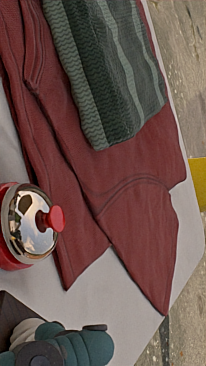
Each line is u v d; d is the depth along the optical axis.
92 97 0.475
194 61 4.175
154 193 0.638
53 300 0.413
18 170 0.402
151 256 0.601
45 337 0.215
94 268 0.485
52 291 0.414
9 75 0.398
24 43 0.427
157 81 0.597
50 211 0.350
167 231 0.668
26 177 0.410
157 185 0.647
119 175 0.549
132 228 0.559
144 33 0.591
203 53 4.562
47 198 0.368
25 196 0.350
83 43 0.461
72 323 0.432
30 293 0.386
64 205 0.446
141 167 0.609
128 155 0.583
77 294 0.448
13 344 0.281
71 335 0.176
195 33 4.437
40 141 0.428
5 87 0.403
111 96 0.478
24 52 0.423
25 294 0.381
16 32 0.418
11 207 0.343
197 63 4.259
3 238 0.350
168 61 3.476
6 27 0.407
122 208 0.544
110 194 0.522
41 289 0.401
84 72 0.469
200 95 4.125
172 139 0.679
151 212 0.625
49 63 0.452
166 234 0.662
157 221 0.638
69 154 0.461
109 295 0.502
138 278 0.559
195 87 4.025
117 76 0.487
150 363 2.340
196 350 2.965
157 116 0.654
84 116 0.482
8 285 0.364
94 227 0.491
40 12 0.457
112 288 0.510
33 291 0.390
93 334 0.176
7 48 0.405
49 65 0.453
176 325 2.729
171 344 2.618
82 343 0.173
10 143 0.399
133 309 0.545
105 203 0.510
